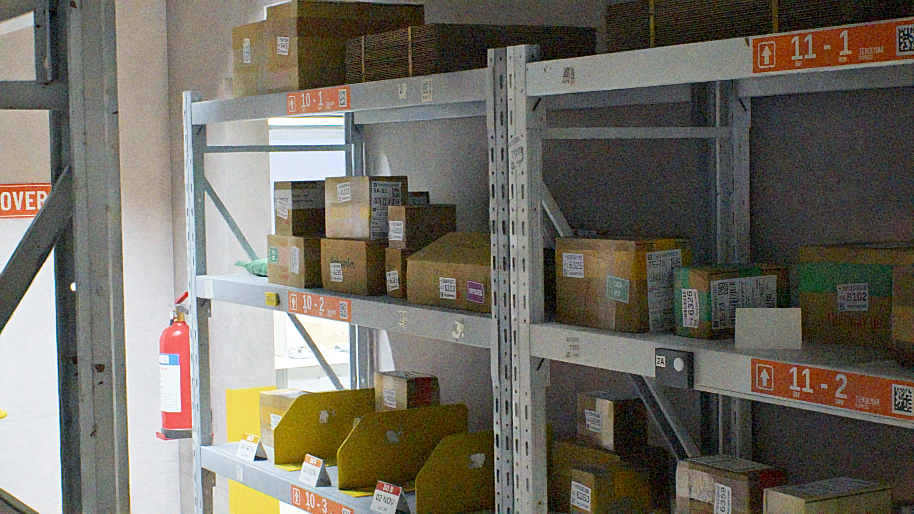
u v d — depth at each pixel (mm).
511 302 2781
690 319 2465
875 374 2025
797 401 2154
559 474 3221
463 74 2890
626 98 3246
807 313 2393
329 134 9550
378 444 3579
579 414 3202
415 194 3871
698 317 2448
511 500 2810
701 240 3074
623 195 3354
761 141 2968
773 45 2163
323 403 3905
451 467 3256
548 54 3198
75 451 1123
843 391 2076
